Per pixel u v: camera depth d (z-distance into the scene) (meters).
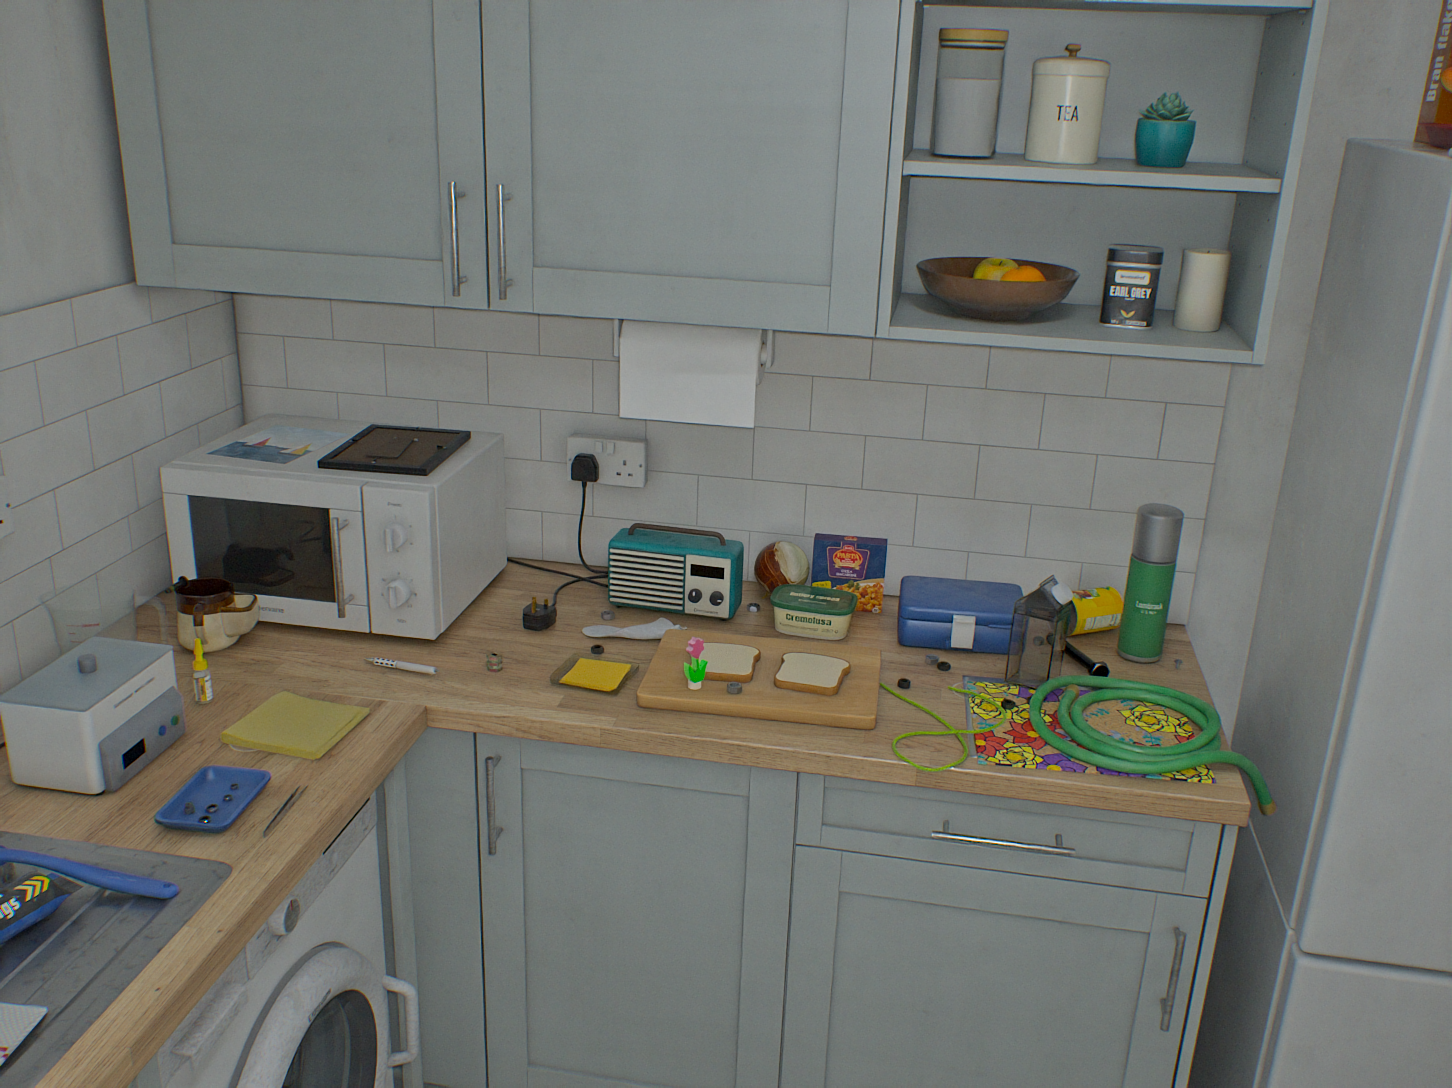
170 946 1.424
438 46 1.919
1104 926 1.932
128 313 2.156
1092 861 1.899
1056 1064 2.038
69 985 1.366
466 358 2.419
